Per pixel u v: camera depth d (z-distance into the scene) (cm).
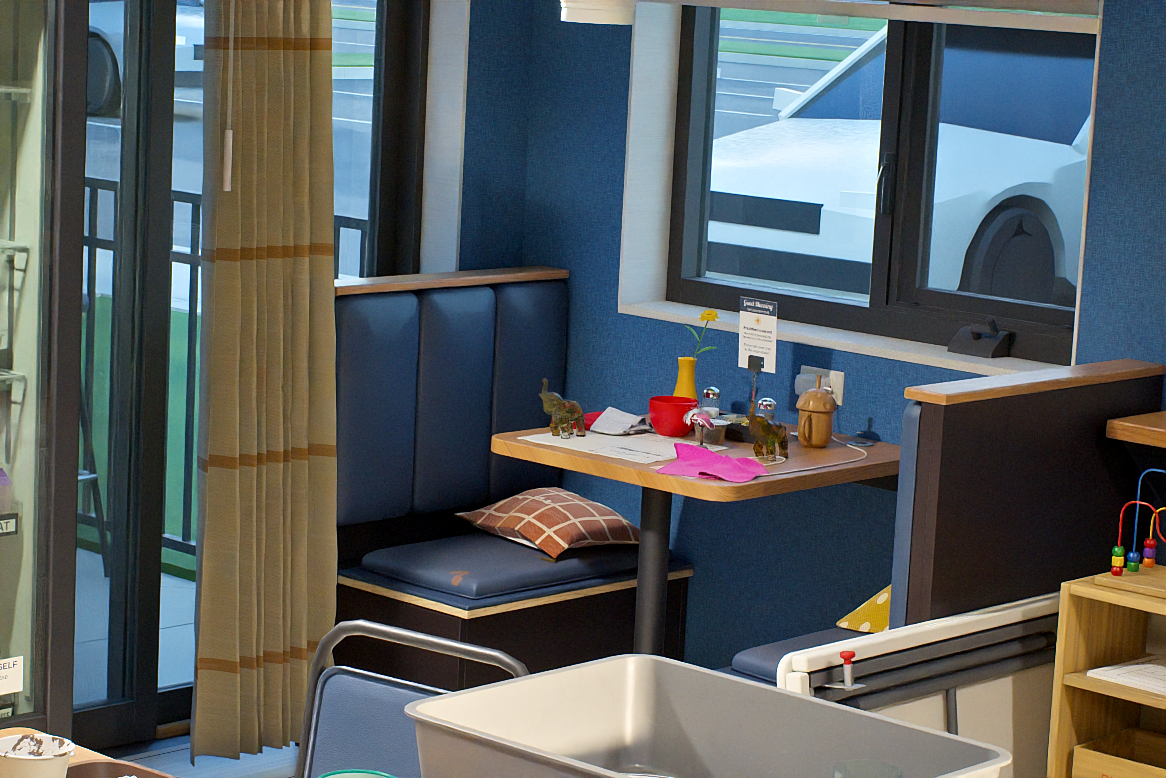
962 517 502.4
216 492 586.5
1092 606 504.8
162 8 588.5
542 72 649.1
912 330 602.7
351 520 607.7
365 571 604.8
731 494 535.1
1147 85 542.1
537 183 652.9
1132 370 535.1
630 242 637.7
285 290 590.1
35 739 322.6
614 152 636.0
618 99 634.0
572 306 648.5
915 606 501.5
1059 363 578.4
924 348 592.5
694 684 305.2
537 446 565.4
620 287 637.9
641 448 568.6
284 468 594.6
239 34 572.8
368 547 619.0
